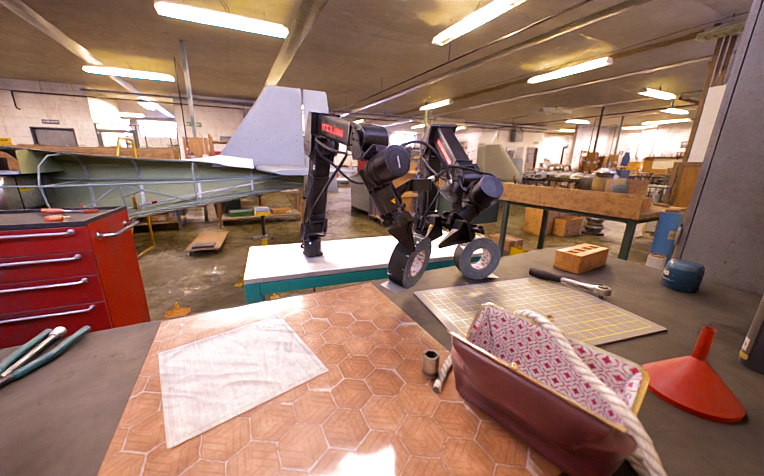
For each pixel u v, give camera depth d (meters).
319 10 3.882
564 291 0.769
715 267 0.892
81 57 5.811
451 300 0.712
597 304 0.701
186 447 0.344
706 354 0.414
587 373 0.318
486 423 0.381
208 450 0.341
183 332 0.572
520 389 0.325
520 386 0.325
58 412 0.391
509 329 0.430
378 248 1.066
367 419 0.384
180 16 3.646
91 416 0.386
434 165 0.980
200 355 0.504
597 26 4.256
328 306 0.680
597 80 7.008
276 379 0.451
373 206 5.718
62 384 0.440
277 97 3.086
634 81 7.077
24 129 7.756
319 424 0.376
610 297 0.745
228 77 7.184
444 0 3.612
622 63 5.792
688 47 4.960
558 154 19.188
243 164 3.060
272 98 3.068
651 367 0.461
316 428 0.371
